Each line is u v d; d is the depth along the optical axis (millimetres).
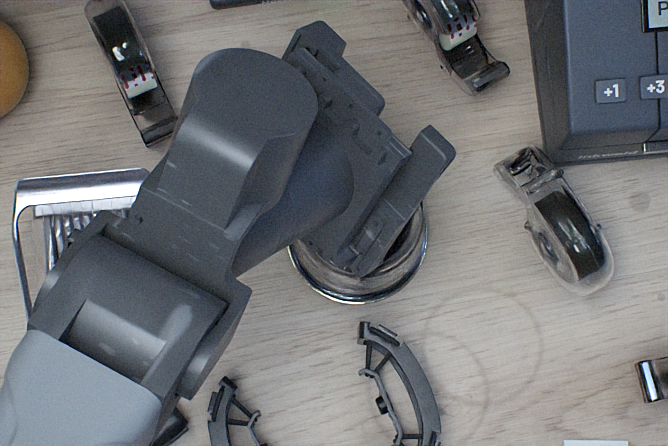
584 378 958
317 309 961
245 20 995
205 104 656
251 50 691
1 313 955
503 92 991
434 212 975
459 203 976
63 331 642
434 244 971
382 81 990
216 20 994
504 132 986
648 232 976
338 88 762
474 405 953
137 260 673
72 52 988
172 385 642
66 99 982
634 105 887
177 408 932
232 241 672
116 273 661
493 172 981
